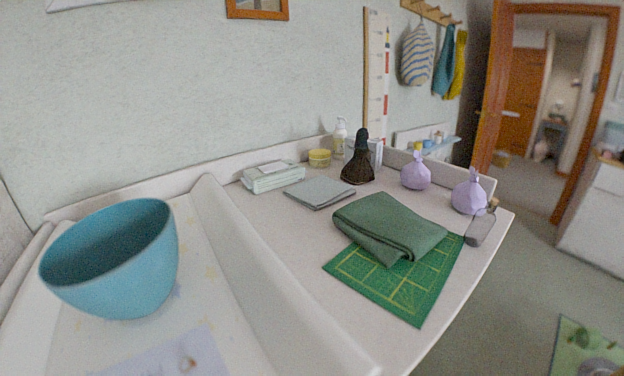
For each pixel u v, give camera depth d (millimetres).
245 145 708
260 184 599
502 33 1252
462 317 1067
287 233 448
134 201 297
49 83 327
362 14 765
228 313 262
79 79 369
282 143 752
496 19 1067
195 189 572
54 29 290
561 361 687
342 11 712
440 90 1201
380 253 354
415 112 1218
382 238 376
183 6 444
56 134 374
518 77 3103
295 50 678
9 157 311
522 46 2837
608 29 845
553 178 2610
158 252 213
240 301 275
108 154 472
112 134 463
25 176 348
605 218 1005
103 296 165
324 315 219
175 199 555
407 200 540
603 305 849
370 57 856
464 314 1081
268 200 574
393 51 940
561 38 2528
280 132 766
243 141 699
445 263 340
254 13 541
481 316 1047
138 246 311
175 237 255
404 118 1171
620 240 923
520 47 2858
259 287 271
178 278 313
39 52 288
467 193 446
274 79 679
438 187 595
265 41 611
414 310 271
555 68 2870
